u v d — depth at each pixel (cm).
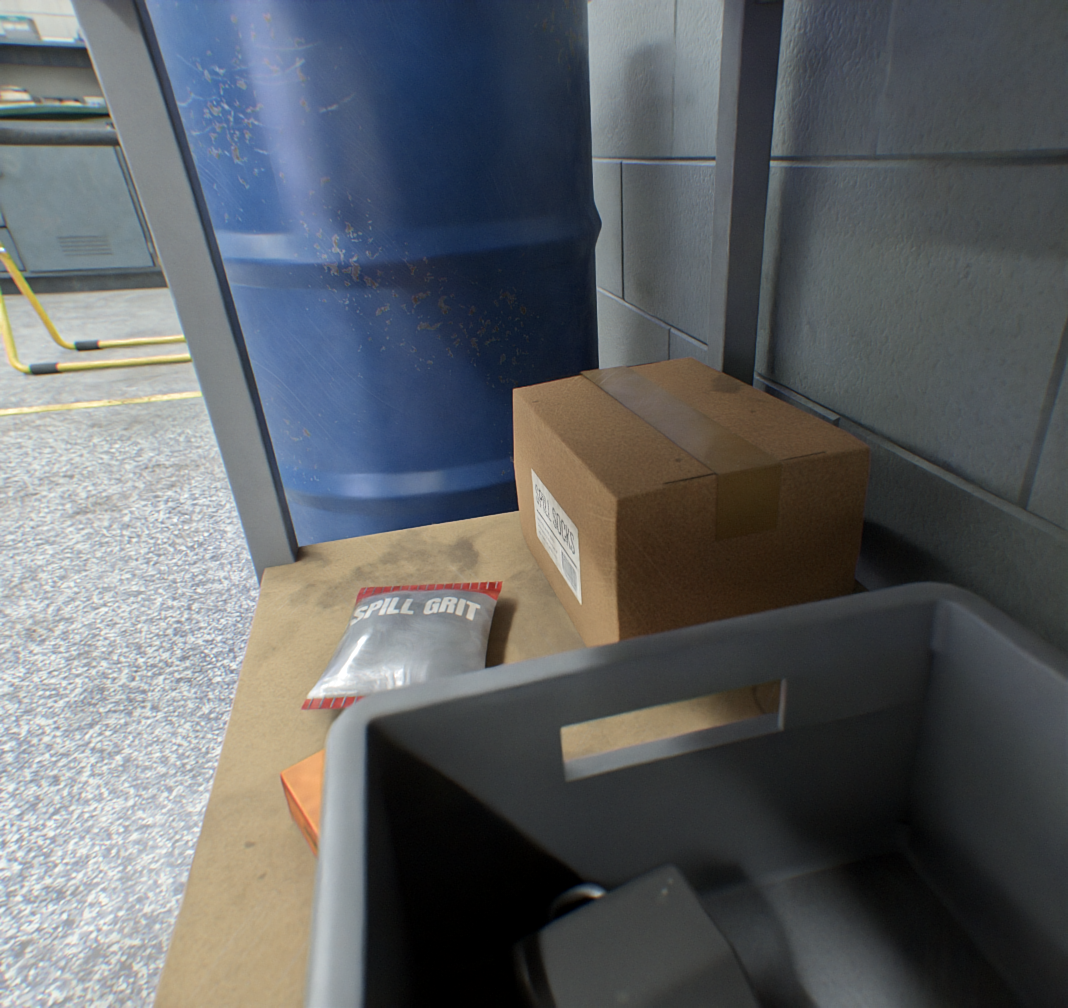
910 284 59.9
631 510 48.0
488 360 91.8
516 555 74.9
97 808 91.5
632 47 108.9
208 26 76.2
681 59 93.9
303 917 41.1
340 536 101.2
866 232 64.1
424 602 60.9
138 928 77.4
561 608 65.8
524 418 66.8
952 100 53.7
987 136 51.3
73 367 277.2
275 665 60.9
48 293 438.9
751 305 76.8
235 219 85.3
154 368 280.1
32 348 315.2
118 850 85.9
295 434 96.3
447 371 90.3
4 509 171.3
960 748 36.2
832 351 71.2
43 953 76.2
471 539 78.5
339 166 79.4
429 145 80.0
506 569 72.5
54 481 184.8
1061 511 49.7
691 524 49.8
